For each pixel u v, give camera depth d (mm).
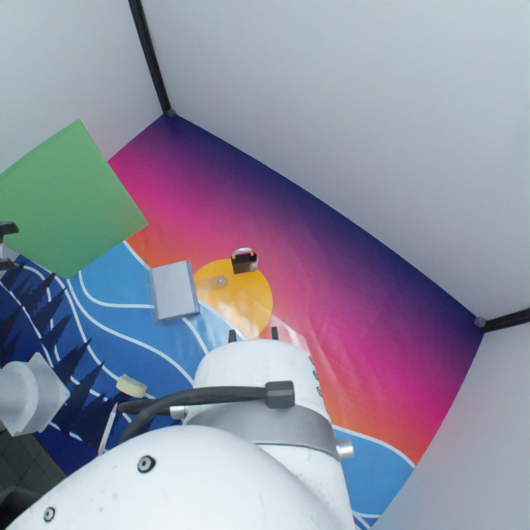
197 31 430
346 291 576
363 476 458
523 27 146
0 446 1154
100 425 480
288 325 553
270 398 107
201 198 641
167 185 653
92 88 504
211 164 673
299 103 449
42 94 416
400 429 486
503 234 363
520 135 241
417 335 547
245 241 608
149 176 662
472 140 297
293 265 592
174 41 484
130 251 598
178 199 640
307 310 563
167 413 148
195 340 541
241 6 339
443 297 573
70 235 480
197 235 611
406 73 289
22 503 56
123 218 546
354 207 583
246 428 101
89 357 523
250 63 434
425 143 353
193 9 387
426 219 466
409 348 538
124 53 504
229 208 633
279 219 626
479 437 364
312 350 538
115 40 463
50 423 473
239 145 674
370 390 513
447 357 531
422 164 385
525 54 168
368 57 304
